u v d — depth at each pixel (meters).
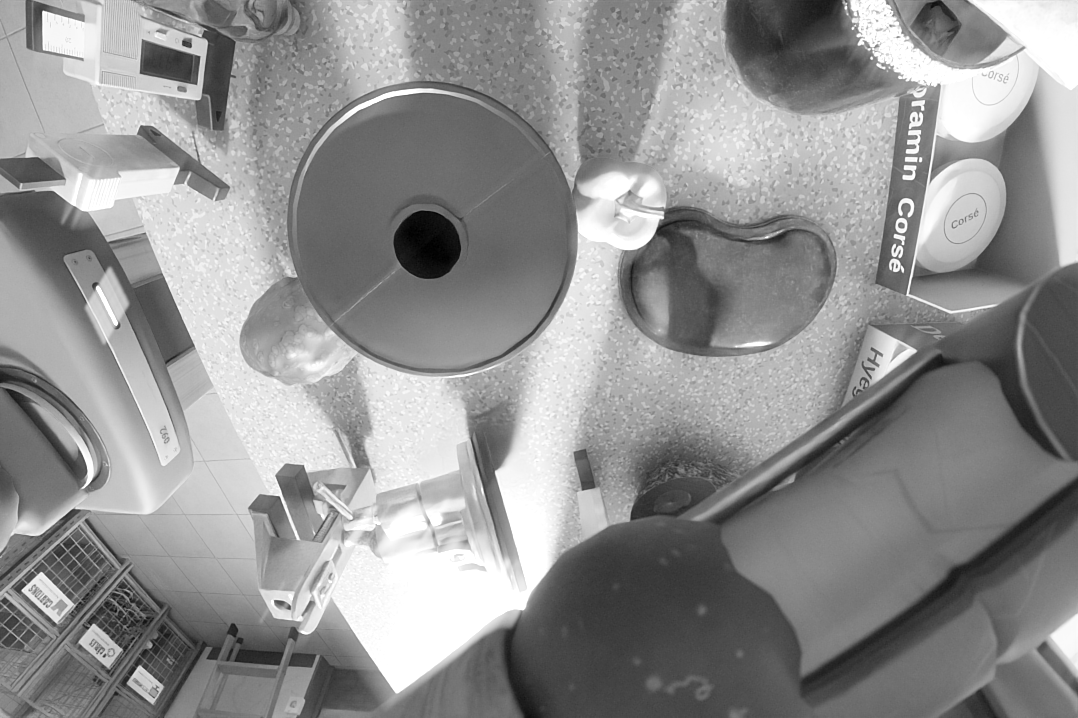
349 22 0.191
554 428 0.304
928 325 0.255
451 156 0.135
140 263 0.507
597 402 0.293
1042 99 0.177
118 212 1.074
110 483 0.332
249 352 0.202
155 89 0.150
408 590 0.400
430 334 0.165
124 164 0.161
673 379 0.284
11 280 0.243
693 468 0.275
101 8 0.114
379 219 0.144
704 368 0.280
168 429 0.358
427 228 0.198
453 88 0.124
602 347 0.274
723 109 0.208
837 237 0.236
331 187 0.139
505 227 0.145
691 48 0.195
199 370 0.623
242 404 0.301
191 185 0.206
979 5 0.091
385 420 0.304
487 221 0.145
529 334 0.164
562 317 0.265
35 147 0.133
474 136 0.132
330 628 2.030
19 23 0.833
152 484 0.345
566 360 0.279
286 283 0.212
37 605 1.397
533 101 0.209
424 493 0.238
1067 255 0.181
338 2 0.187
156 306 0.536
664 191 0.182
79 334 0.272
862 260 0.242
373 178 0.138
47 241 0.253
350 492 0.276
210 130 0.214
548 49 0.197
